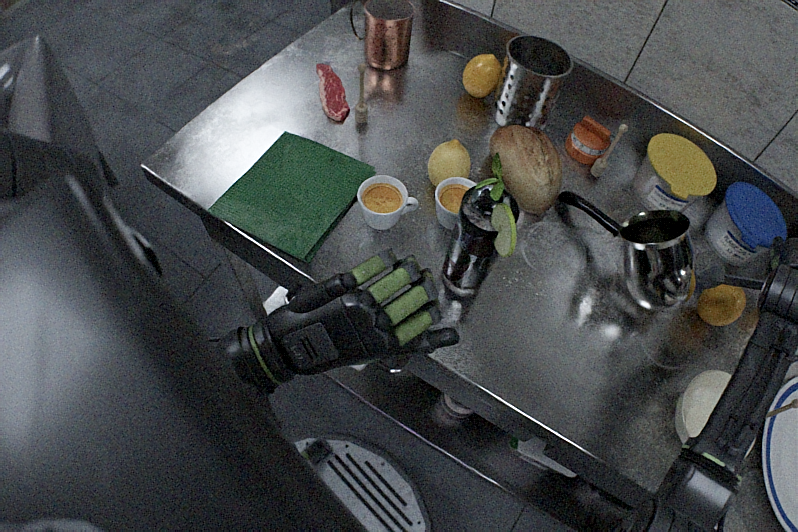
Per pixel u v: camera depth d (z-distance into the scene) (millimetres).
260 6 2318
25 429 108
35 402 112
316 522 108
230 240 797
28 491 101
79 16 2263
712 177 664
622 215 712
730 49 576
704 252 695
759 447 552
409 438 1386
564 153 761
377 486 1085
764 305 418
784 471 530
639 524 360
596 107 773
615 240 689
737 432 375
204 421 116
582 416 563
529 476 1175
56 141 938
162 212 1679
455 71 834
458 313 615
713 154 696
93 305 127
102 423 112
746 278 485
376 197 642
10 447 105
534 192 650
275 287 1577
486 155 743
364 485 1084
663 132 728
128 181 1734
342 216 669
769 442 541
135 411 115
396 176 709
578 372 589
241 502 107
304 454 1037
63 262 132
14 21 2262
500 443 1212
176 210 1687
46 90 991
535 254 665
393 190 650
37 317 123
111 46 2126
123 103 1932
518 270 651
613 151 776
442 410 1243
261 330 401
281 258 632
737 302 564
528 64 753
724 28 559
